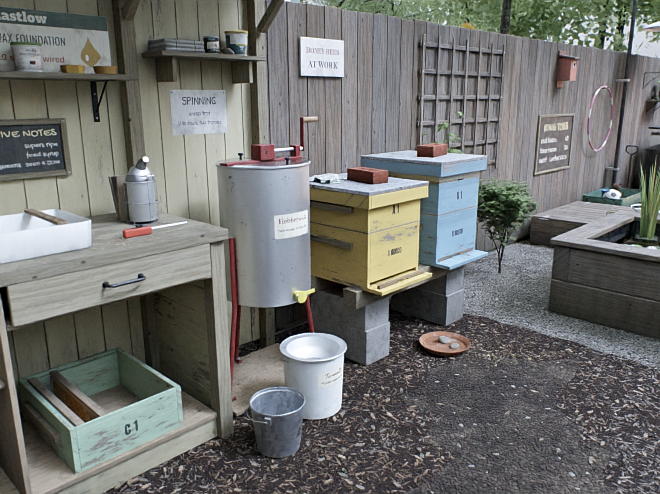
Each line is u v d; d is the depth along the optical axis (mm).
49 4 2105
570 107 5689
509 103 4794
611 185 6691
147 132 2467
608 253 3274
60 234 1758
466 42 4147
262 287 2400
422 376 2787
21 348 2244
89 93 2263
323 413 2409
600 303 3375
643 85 7125
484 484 2002
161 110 2496
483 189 4418
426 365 2901
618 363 2908
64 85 2191
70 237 1783
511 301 3805
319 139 3281
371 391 2647
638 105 7145
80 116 2253
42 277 1652
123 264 1828
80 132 2264
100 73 2121
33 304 1649
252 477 2049
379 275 2785
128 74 2302
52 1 2110
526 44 4828
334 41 3210
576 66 5316
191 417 2234
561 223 5104
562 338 3213
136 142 2376
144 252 1872
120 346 2550
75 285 1728
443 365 2899
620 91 6610
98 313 2448
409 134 3881
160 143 2519
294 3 2982
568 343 3149
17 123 2079
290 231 2382
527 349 3078
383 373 2820
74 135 2249
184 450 2193
